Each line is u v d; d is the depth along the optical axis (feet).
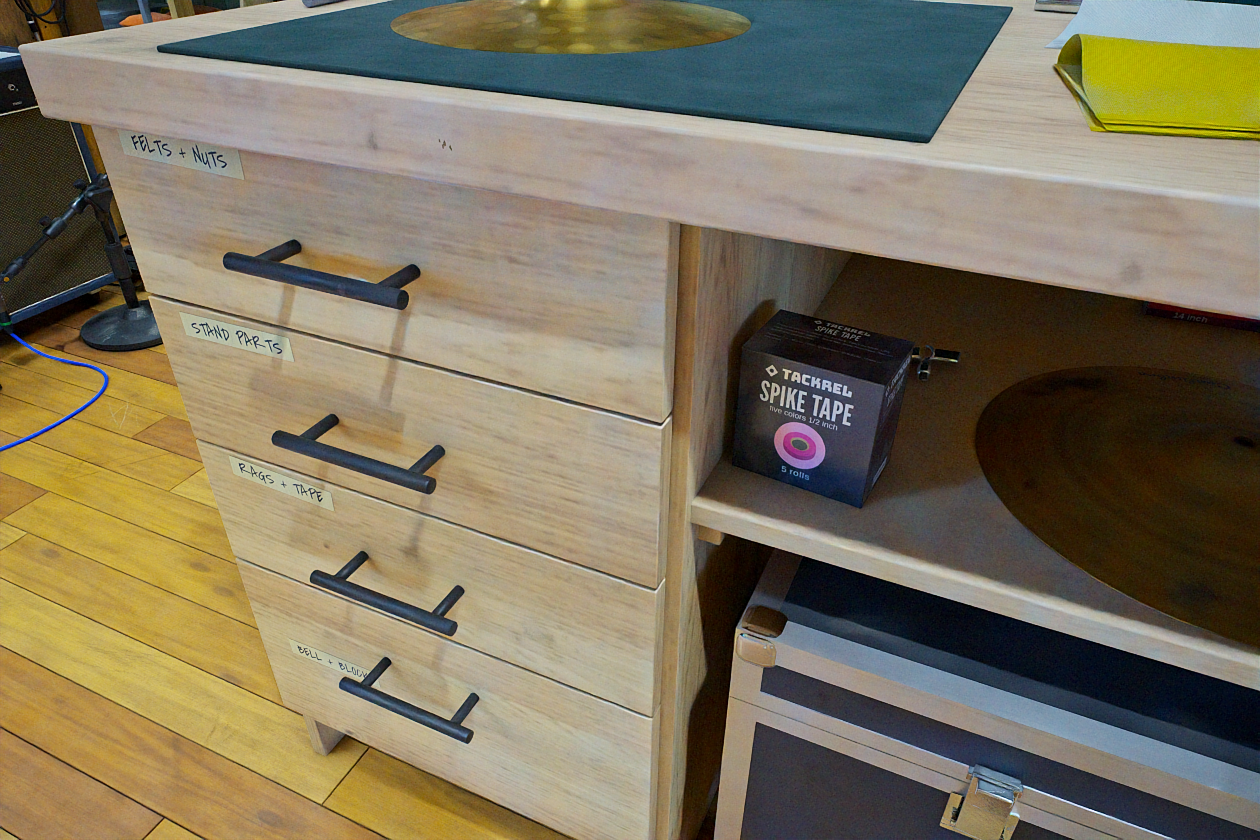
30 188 5.810
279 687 3.015
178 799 3.149
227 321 2.101
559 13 1.857
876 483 1.956
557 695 2.313
